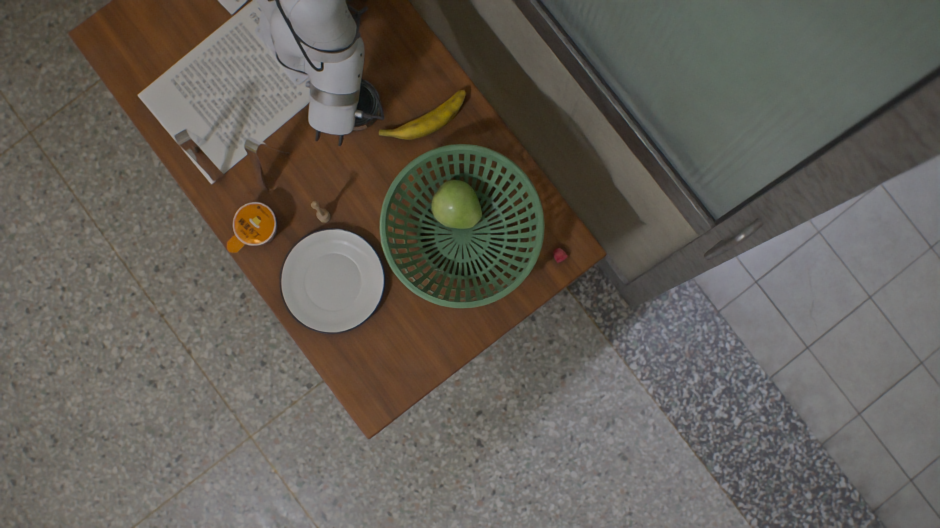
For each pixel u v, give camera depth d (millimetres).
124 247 2391
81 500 2334
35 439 2347
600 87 1469
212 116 1686
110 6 1704
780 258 2395
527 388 2364
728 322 2380
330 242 1656
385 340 1652
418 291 1560
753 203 1235
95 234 2394
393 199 1591
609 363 2370
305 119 1687
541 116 1947
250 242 1610
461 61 2257
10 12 2445
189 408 2356
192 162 1679
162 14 1703
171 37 1699
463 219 1609
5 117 2420
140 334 2372
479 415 2357
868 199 2410
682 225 1607
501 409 2359
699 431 2356
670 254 1790
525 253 1612
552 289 1662
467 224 1619
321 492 2339
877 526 2336
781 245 2398
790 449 2352
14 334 2370
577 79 1538
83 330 2372
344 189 1676
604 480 2344
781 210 1171
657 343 2375
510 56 1847
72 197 2402
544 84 1770
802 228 2402
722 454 2351
